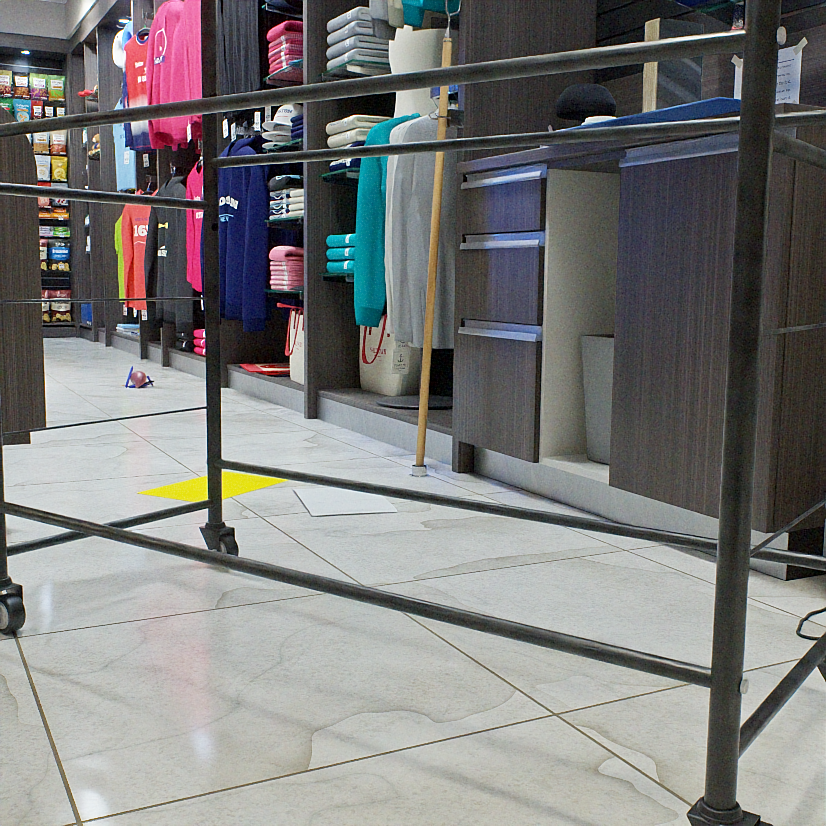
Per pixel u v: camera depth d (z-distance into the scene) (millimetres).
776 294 1881
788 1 2390
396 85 1093
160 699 1393
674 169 2107
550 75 2987
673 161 2109
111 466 3053
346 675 1484
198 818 1090
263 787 1158
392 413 3465
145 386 5190
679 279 2110
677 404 2134
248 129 4745
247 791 1148
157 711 1355
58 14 8567
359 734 1294
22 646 1583
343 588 1208
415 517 2456
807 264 1895
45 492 2684
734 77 2553
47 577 1941
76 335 8971
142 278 6478
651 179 2172
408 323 3042
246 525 2359
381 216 3259
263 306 4582
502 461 2875
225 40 4806
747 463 912
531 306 2603
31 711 1350
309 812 1105
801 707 1392
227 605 1790
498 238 2758
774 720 1350
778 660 1562
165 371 5994
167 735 1285
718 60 2598
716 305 2019
